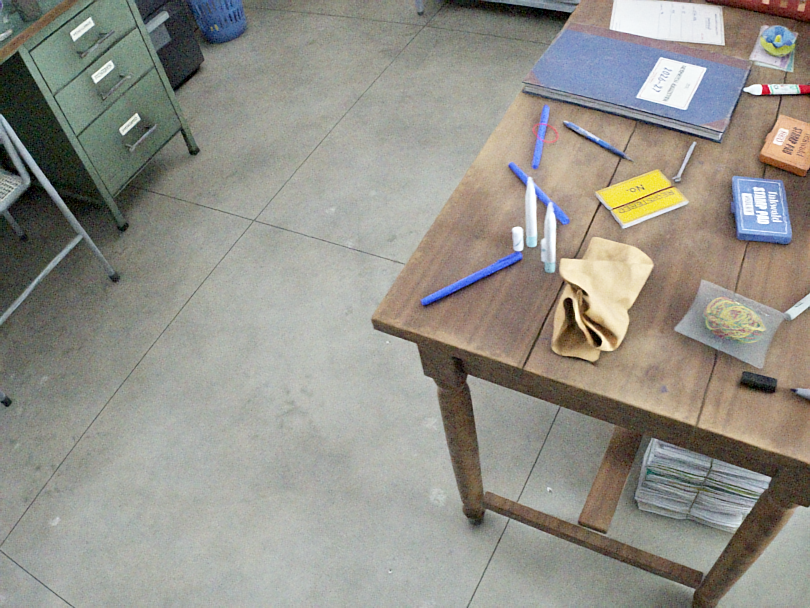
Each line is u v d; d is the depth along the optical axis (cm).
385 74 258.9
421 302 89.6
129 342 194.6
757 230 87.0
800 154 94.7
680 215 92.5
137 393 183.0
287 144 240.4
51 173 224.2
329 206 217.1
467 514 143.0
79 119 195.5
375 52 270.0
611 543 126.6
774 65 110.7
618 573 137.1
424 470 158.1
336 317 189.3
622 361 79.9
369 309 189.3
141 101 214.8
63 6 173.6
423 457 160.1
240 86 269.5
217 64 283.8
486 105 238.0
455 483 155.0
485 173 102.9
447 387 102.6
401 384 173.2
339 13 295.3
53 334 201.2
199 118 259.8
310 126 244.9
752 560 100.4
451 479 155.7
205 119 258.7
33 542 159.0
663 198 94.0
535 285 88.6
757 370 76.4
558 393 92.2
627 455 134.7
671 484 132.4
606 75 110.7
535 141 105.9
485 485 153.7
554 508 147.9
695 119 101.2
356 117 244.2
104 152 207.9
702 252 88.1
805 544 133.5
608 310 80.2
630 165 99.9
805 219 89.0
